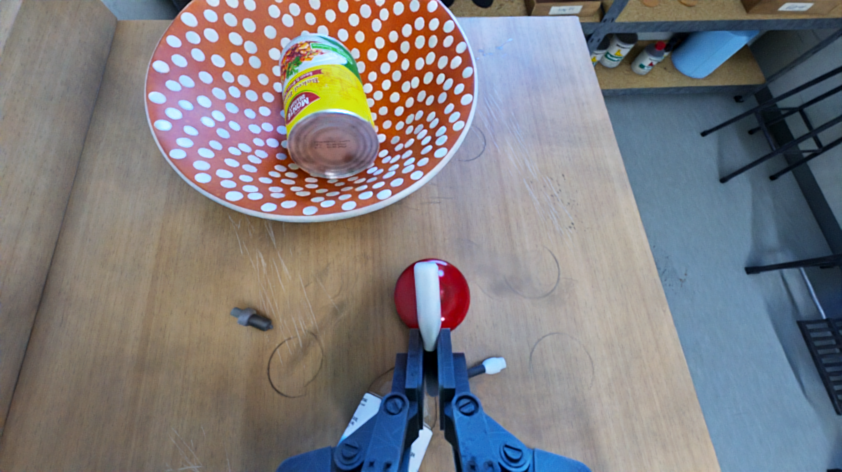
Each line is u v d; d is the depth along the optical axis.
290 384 0.267
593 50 1.171
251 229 0.306
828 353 1.202
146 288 0.284
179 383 0.263
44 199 0.284
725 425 1.105
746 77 1.450
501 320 0.293
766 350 1.193
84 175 0.314
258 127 0.298
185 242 0.299
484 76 0.380
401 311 0.195
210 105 0.269
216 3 0.275
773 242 1.333
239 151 0.267
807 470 1.076
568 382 0.279
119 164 0.319
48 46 0.296
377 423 0.114
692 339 1.190
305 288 0.292
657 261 1.279
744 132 1.503
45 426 0.249
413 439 0.127
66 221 0.299
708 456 0.267
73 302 0.277
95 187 0.311
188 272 0.291
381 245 0.308
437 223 0.319
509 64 0.388
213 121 0.265
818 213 1.367
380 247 0.308
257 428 0.256
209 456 0.248
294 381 0.268
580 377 0.281
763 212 1.375
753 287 1.267
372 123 0.248
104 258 0.290
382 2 0.301
